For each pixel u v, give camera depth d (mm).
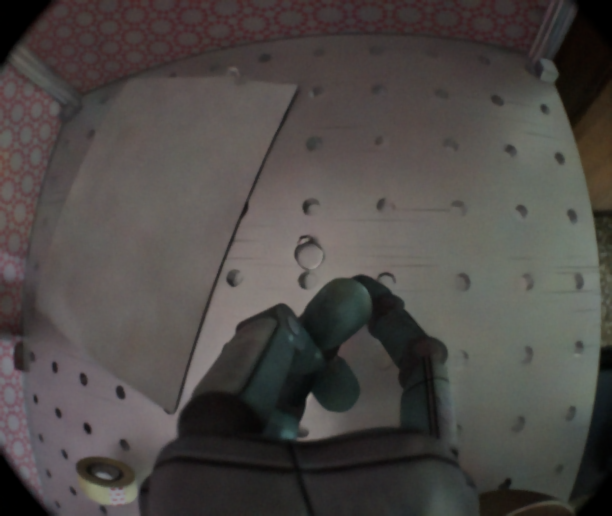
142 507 59
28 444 226
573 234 196
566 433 167
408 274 212
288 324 109
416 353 120
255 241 233
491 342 194
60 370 242
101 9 188
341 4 222
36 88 244
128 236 253
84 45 229
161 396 221
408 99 237
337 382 134
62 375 241
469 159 220
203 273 233
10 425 207
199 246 239
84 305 249
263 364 82
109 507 207
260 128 251
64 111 292
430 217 217
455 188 218
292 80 257
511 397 184
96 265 254
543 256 198
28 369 251
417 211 219
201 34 255
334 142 239
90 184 275
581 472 495
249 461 50
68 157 293
